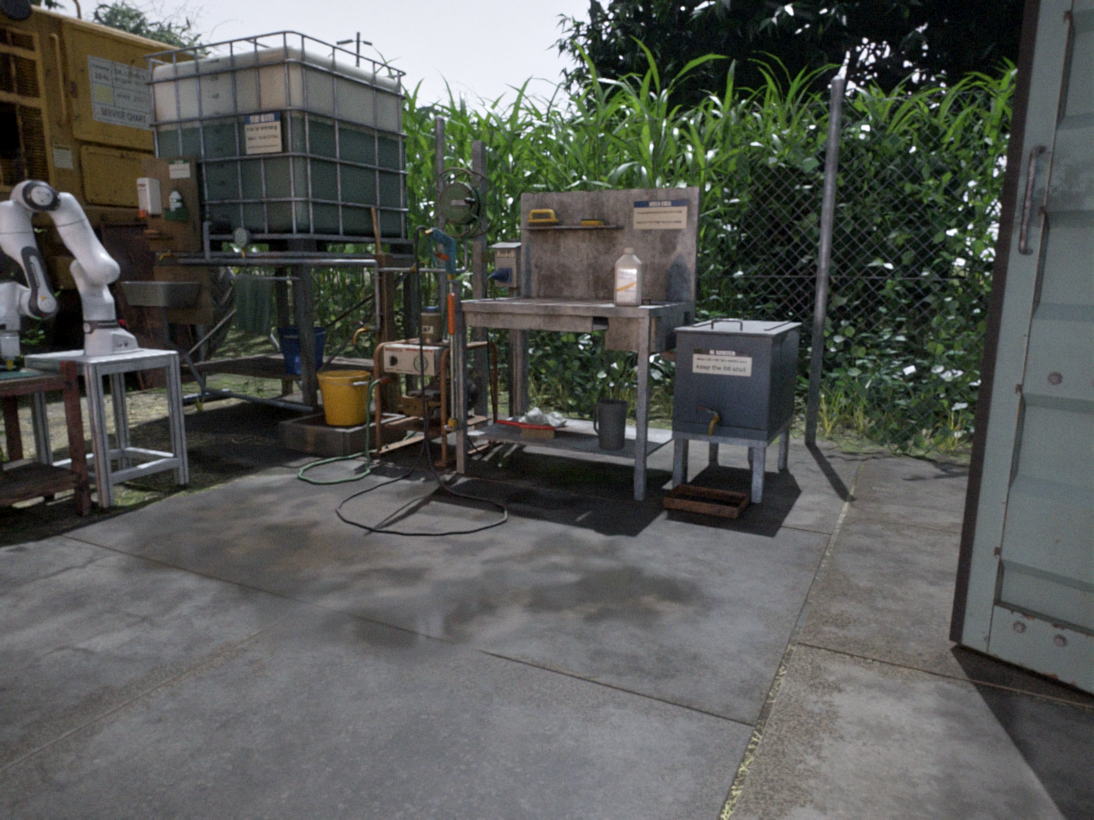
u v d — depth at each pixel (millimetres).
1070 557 1714
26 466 2961
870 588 2296
